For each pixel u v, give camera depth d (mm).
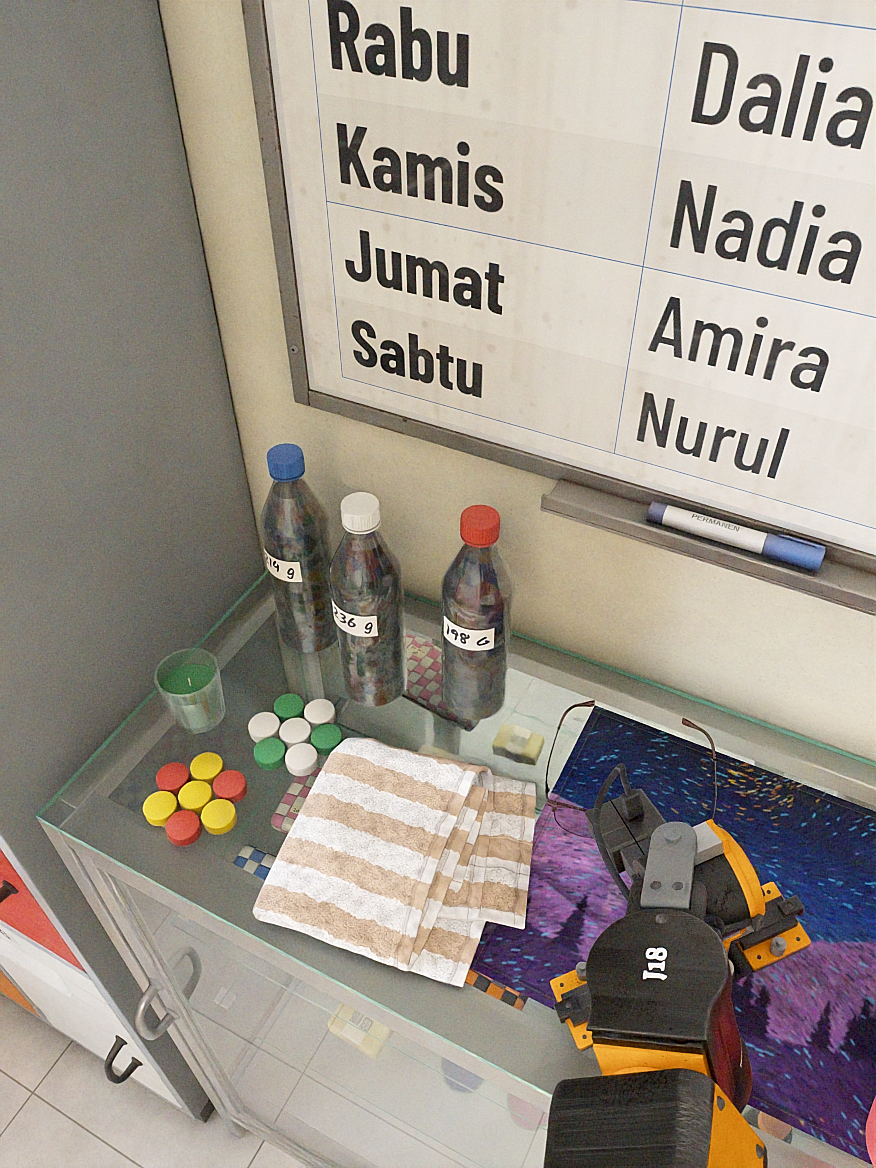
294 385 855
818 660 794
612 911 731
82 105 650
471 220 665
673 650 870
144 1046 1216
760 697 855
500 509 858
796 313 597
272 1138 1357
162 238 767
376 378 807
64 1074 1562
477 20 572
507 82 588
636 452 728
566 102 579
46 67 613
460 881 728
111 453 797
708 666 862
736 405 660
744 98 530
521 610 935
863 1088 633
